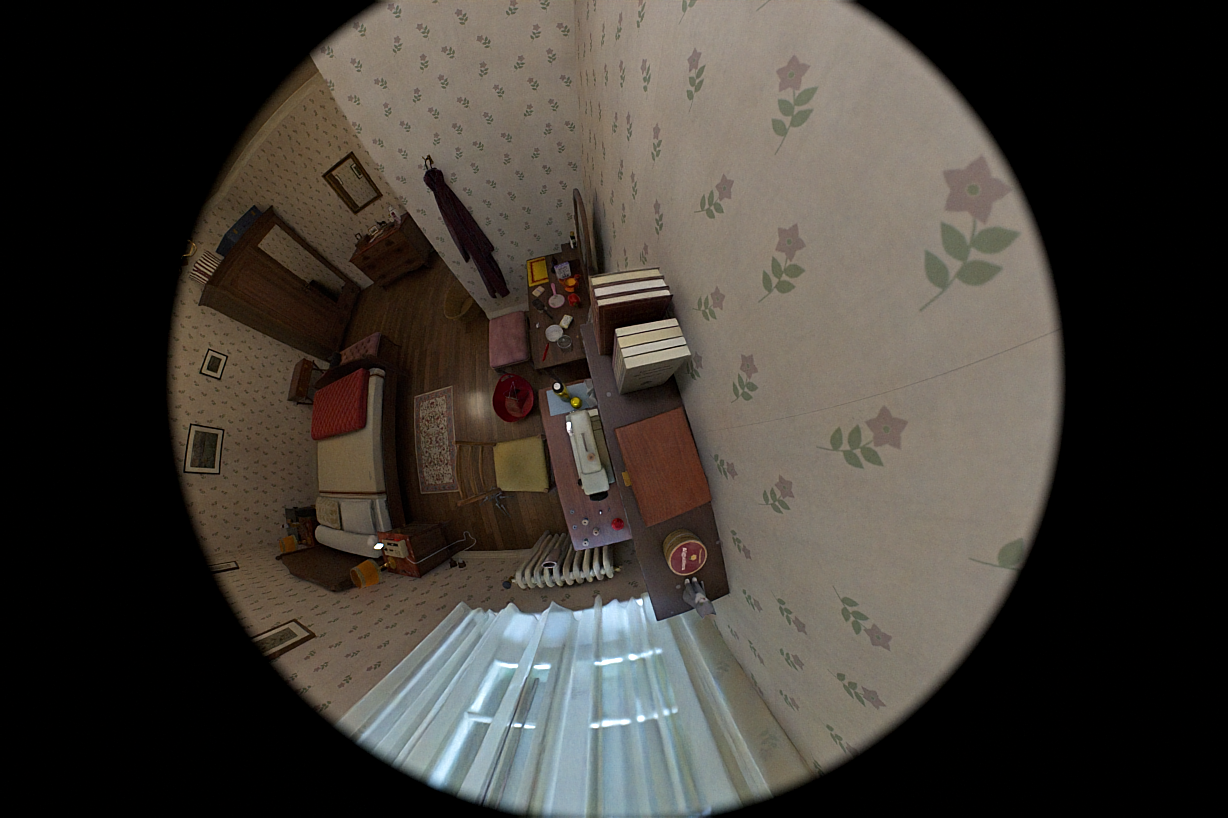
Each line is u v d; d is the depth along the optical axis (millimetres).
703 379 376
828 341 130
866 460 99
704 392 382
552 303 1363
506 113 531
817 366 146
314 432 1008
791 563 173
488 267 1387
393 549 802
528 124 629
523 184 977
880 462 86
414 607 526
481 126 547
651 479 361
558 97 527
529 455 1350
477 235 1110
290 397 1022
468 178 796
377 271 1944
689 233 286
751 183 143
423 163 576
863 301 90
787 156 93
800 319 154
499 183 911
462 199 903
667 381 504
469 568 1111
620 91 250
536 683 239
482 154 698
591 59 259
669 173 264
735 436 304
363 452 1153
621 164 428
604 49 184
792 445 188
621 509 1015
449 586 824
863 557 81
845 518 112
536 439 1382
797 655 103
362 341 1528
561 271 1373
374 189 1191
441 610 574
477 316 2179
